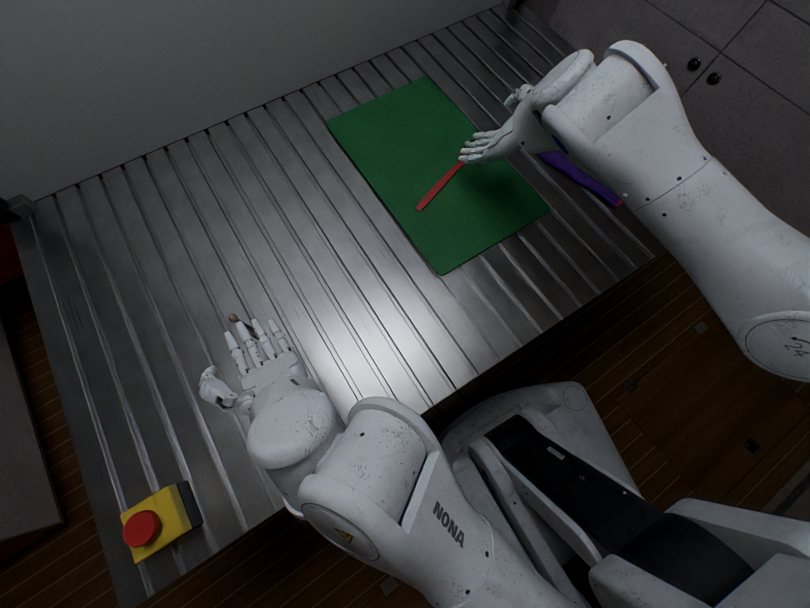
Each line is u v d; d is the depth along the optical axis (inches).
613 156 13.56
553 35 34.98
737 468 48.03
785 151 43.17
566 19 56.79
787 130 42.04
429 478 10.32
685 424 49.99
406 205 27.57
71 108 24.03
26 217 27.08
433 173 28.68
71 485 46.64
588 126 13.75
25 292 56.20
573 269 25.90
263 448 10.48
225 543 19.72
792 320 12.21
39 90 22.37
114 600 42.36
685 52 46.24
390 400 11.28
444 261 25.87
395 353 24.06
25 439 44.63
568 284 25.47
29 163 25.33
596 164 14.08
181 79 26.24
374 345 23.77
